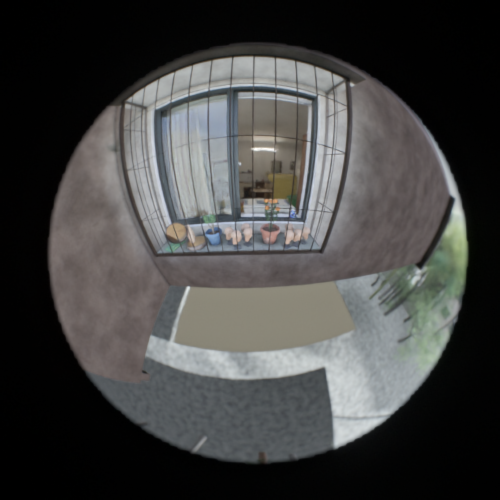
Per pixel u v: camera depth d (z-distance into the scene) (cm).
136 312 80.2
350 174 70.9
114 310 52.2
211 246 90.8
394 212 88.3
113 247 60.6
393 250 132.8
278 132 271.1
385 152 47.7
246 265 132.0
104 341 28.2
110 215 53.4
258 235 103.7
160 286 131.5
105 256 51.1
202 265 129.4
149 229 94.2
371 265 151.3
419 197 63.6
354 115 34.7
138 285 91.6
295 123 185.1
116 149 33.0
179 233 79.8
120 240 69.2
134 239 88.9
